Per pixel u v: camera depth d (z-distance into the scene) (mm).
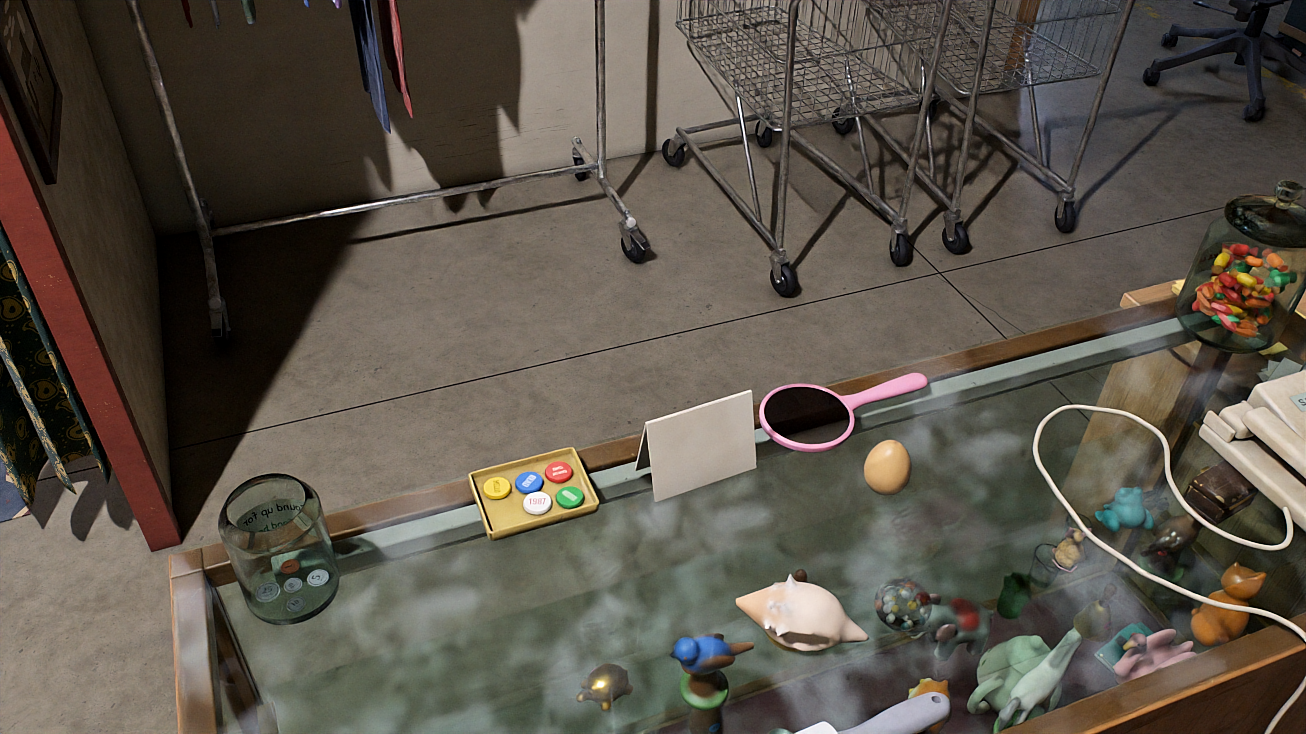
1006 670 1639
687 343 2893
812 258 3220
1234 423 1223
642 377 2780
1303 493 1170
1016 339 1419
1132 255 3274
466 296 3032
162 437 2485
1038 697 1374
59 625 2151
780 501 2457
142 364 2451
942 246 3287
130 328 2407
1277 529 1660
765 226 3351
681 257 3208
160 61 2908
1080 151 3223
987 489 2502
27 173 1714
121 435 2084
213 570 1100
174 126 2681
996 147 3782
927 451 2595
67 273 1837
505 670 2096
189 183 2784
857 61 3787
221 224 3273
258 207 3283
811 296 3072
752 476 2516
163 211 3178
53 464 2118
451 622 2179
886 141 3526
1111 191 3567
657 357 2844
